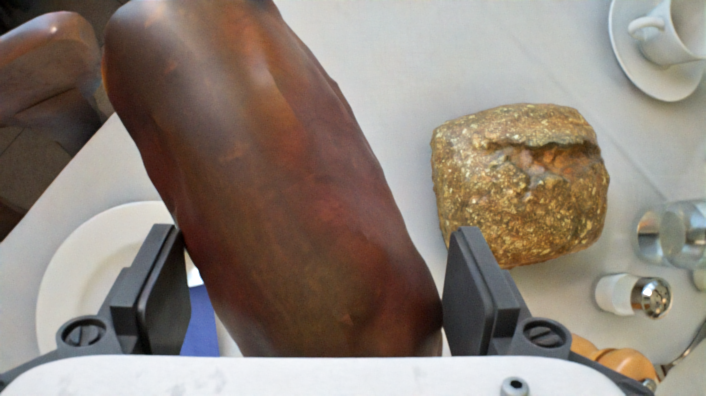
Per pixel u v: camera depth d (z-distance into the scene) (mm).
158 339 121
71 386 72
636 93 559
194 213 135
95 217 430
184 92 129
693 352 550
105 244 432
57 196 445
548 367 80
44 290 417
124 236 436
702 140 574
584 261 530
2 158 1119
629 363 382
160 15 130
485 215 441
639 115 557
